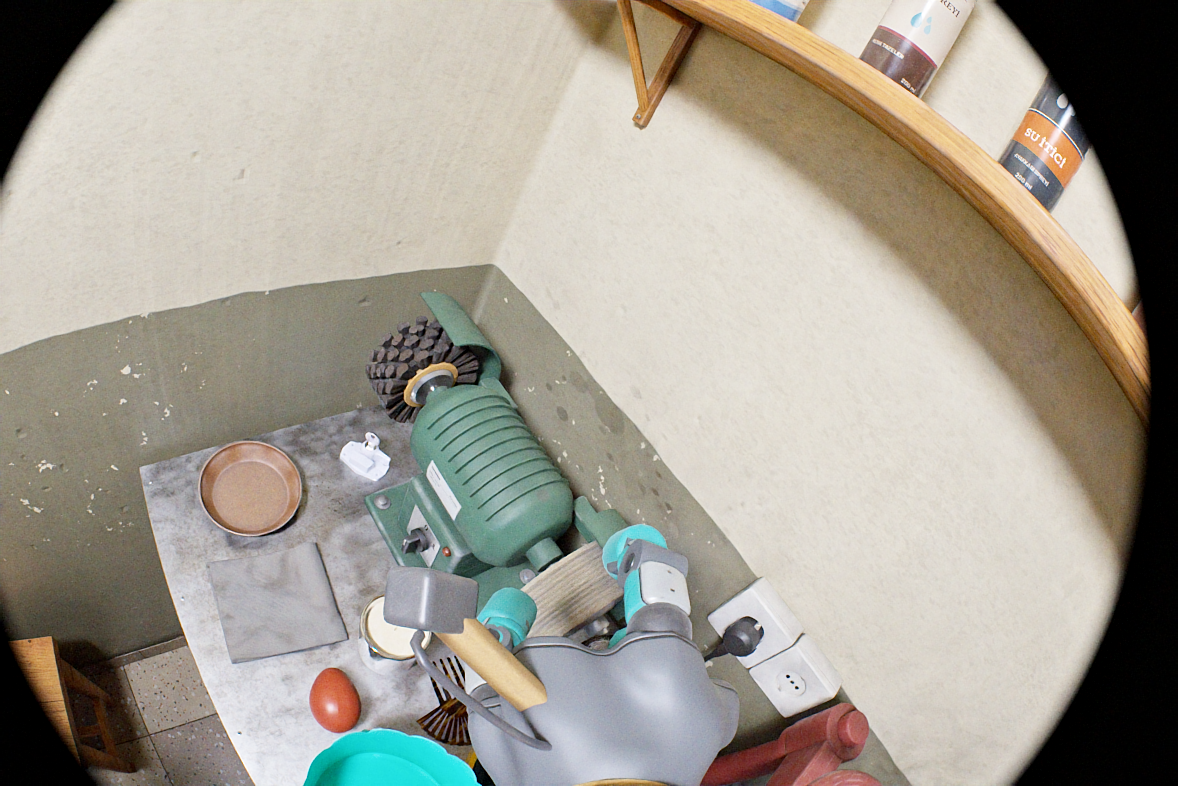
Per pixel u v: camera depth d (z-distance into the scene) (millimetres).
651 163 531
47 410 405
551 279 687
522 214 699
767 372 493
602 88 548
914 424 388
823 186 402
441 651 602
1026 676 302
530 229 694
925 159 283
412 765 484
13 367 336
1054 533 287
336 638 547
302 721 468
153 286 429
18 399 361
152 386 513
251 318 557
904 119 209
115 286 393
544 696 155
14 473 402
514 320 762
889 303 385
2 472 384
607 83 541
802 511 492
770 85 406
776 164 430
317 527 644
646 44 488
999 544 333
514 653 176
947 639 377
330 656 537
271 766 413
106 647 795
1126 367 150
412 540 602
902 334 382
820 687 464
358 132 467
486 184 632
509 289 755
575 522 601
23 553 477
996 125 263
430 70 455
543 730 148
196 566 527
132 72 258
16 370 341
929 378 370
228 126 367
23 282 297
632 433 644
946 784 363
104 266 368
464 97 507
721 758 515
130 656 878
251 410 665
